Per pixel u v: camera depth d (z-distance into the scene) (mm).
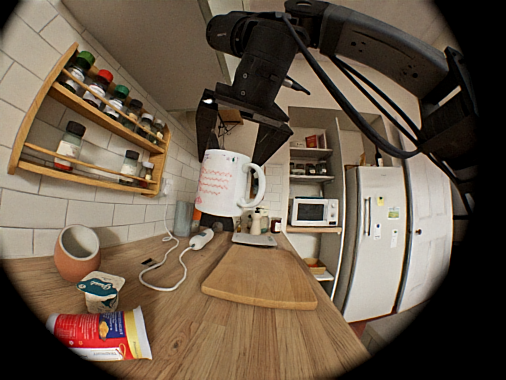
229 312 179
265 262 383
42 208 163
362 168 946
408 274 496
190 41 283
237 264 362
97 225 295
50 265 128
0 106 83
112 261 251
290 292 218
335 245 1011
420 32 640
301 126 1814
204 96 203
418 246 560
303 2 140
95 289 109
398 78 108
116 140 375
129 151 383
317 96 1424
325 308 163
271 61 141
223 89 185
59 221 195
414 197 716
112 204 355
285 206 1156
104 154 336
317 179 1410
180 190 756
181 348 90
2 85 79
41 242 142
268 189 1230
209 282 253
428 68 66
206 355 85
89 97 239
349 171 1105
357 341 67
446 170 66
